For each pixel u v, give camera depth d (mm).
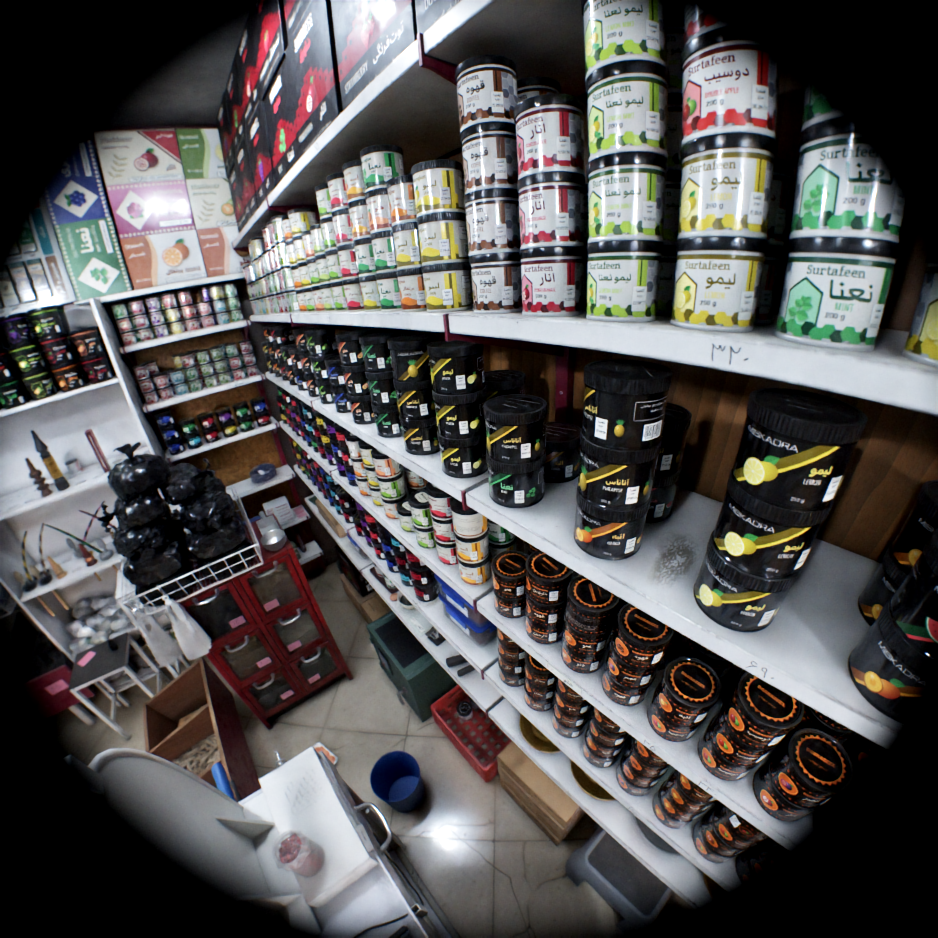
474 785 1397
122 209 1241
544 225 369
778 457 275
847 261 194
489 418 556
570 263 385
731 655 349
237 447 2077
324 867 518
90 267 1238
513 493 596
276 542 1396
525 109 320
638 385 366
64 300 1273
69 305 1334
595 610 539
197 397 1850
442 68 384
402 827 1252
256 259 1358
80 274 1222
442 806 1324
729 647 348
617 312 345
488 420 565
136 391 1581
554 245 376
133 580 1062
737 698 389
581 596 568
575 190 353
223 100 1099
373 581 1591
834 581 392
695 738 491
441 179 473
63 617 1534
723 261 259
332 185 676
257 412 1943
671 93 288
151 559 1090
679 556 473
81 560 1516
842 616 346
